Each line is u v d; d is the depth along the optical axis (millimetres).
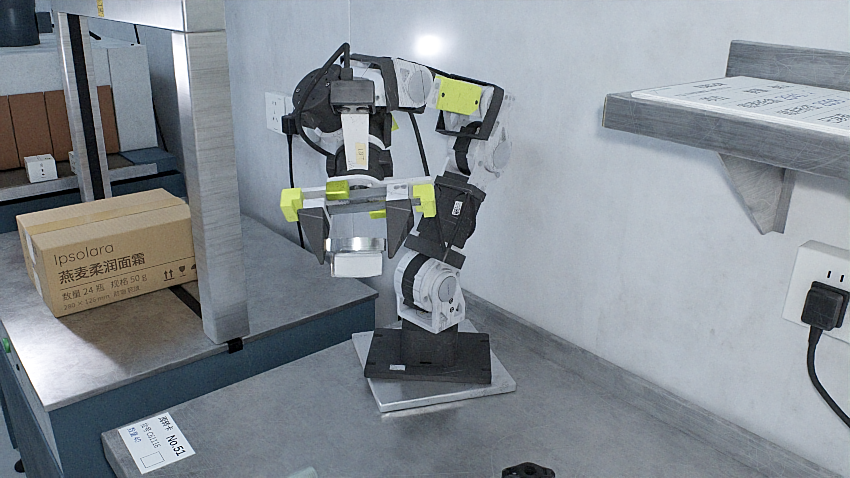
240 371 1074
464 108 842
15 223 1596
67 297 1097
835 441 726
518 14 938
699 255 808
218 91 911
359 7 1212
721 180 765
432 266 896
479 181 914
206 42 880
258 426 849
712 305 810
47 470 1078
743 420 810
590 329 968
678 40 766
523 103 969
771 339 760
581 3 855
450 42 1054
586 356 953
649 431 855
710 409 843
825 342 713
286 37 1432
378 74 735
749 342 782
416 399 891
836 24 635
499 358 1015
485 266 1111
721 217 776
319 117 707
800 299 691
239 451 803
